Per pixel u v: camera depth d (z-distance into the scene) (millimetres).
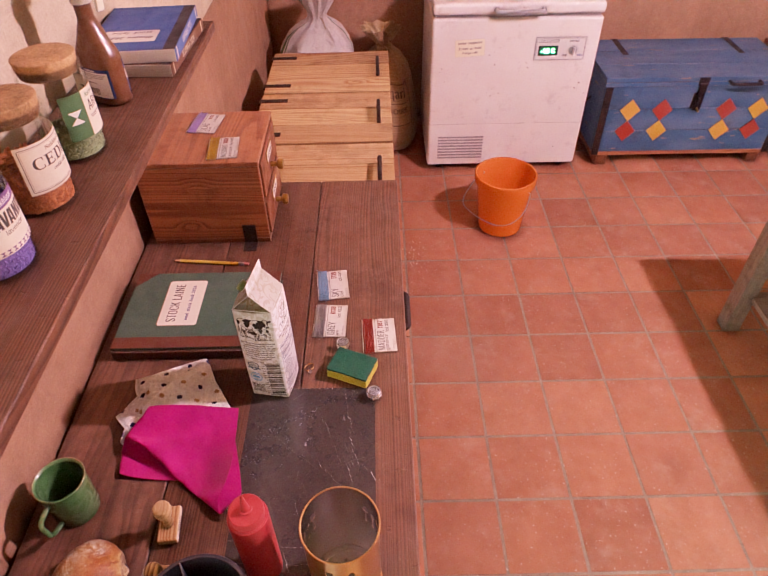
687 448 1924
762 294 2199
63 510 894
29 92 751
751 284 2123
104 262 1240
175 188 1340
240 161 1302
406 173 3124
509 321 2344
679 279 2503
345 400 1102
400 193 2994
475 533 1735
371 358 1143
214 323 1210
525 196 2577
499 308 2397
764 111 2951
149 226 1485
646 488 1826
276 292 998
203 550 906
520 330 2309
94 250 764
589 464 1890
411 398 2086
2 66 909
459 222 2811
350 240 1442
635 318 2344
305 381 1136
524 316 2365
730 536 1714
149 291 1282
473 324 2336
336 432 1052
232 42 2384
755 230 2732
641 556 1678
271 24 3230
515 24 2638
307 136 2130
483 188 2566
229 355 1177
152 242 1450
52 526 936
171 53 1112
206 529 929
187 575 746
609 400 2065
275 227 1484
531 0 2593
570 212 2854
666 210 2852
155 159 1314
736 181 3020
